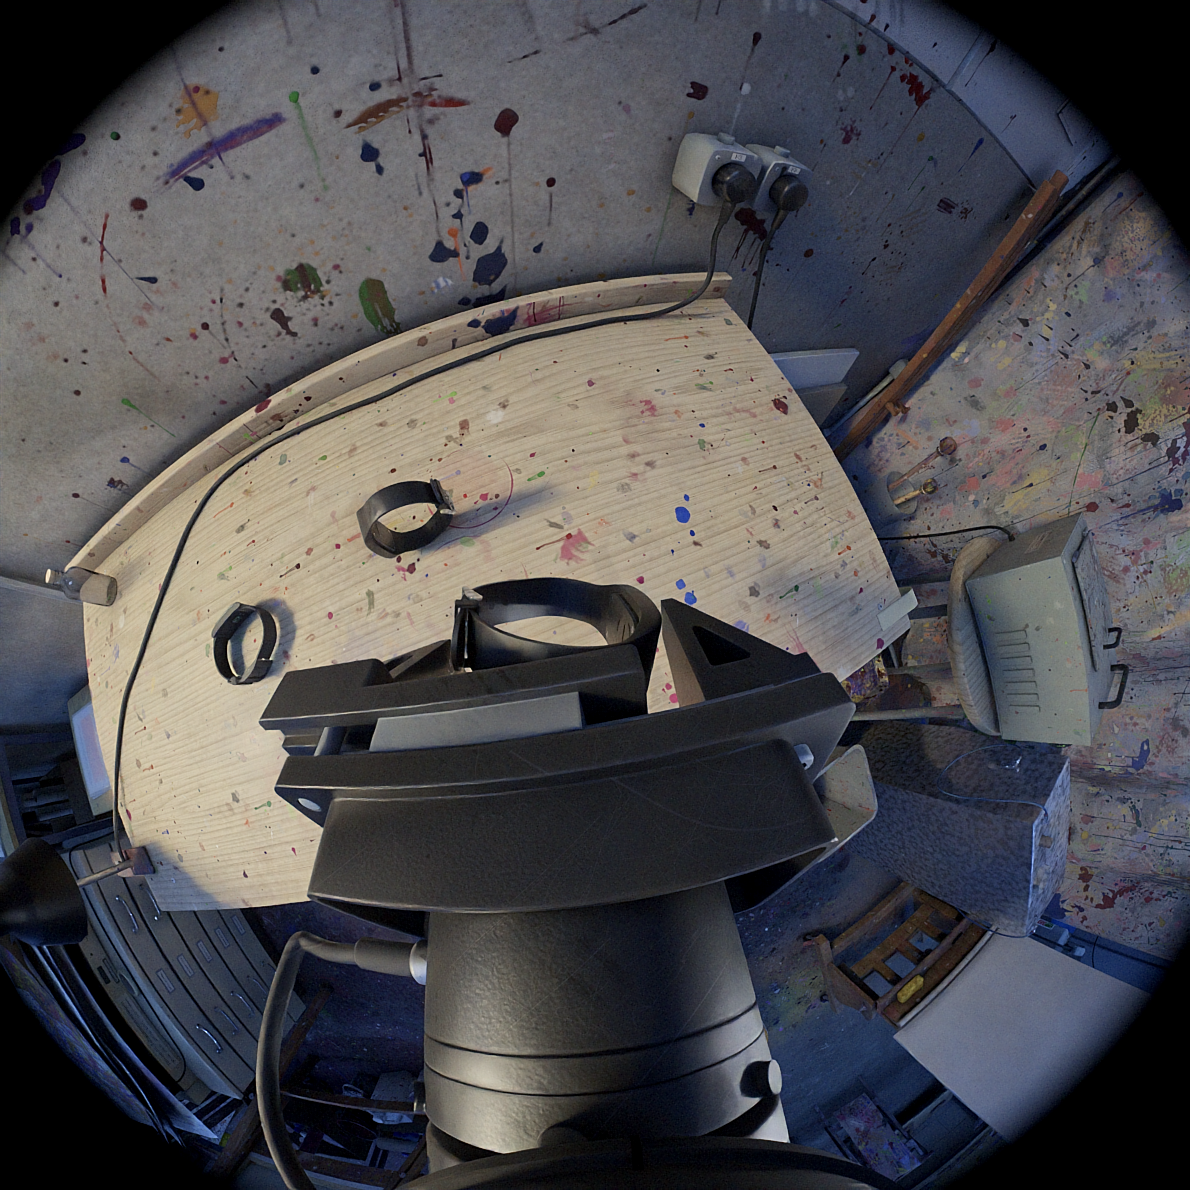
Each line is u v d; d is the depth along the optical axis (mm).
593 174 213
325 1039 731
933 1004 471
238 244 137
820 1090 787
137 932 333
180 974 370
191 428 254
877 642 318
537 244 278
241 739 249
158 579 261
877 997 646
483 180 192
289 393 274
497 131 151
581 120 156
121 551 258
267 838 234
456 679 69
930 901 890
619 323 357
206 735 244
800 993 967
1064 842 347
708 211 277
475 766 53
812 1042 894
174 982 331
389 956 52
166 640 252
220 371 227
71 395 112
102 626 239
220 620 244
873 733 1109
